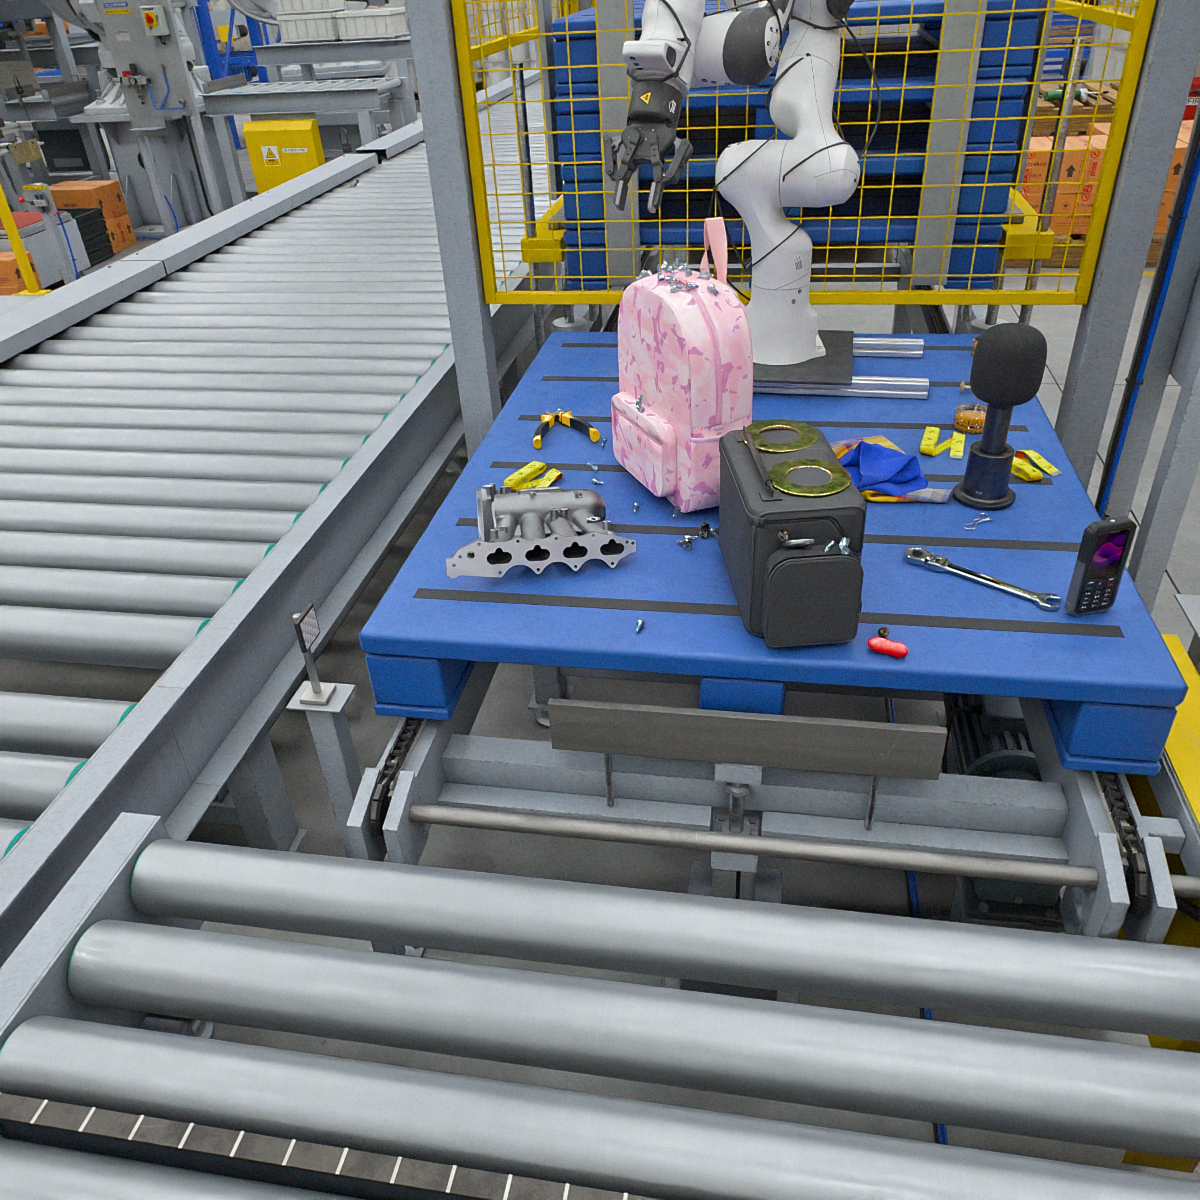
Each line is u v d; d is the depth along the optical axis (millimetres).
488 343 2315
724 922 1027
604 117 2129
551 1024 948
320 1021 989
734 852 1174
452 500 1552
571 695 2213
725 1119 861
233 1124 895
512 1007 959
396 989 982
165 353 2756
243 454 2174
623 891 1072
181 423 2309
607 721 1237
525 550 1314
